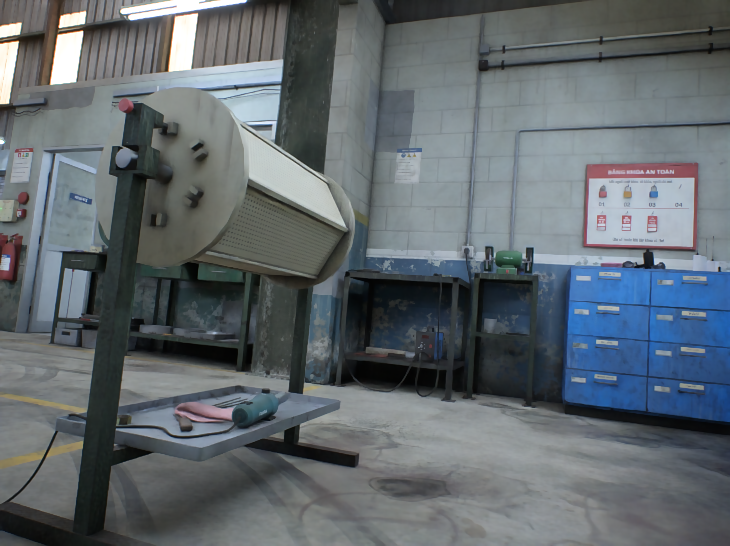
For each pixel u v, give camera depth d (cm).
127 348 417.1
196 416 132.7
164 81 507.4
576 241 362.1
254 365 371.7
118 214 101.7
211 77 488.1
